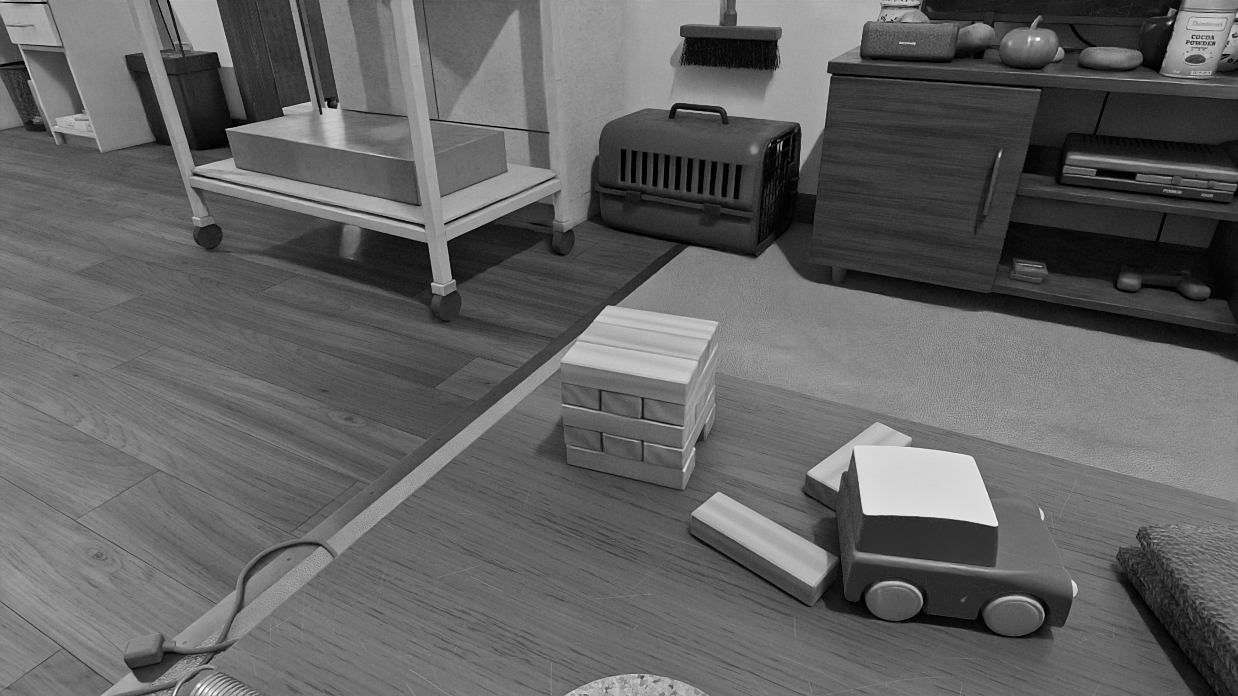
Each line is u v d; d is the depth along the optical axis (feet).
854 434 1.538
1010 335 4.863
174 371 4.627
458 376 4.517
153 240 6.743
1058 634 1.087
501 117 6.436
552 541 1.277
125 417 4.177
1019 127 4.441
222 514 3.445
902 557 1.068
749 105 6.650
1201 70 4.032
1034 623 1.062
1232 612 0.980
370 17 6.644
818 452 1.486
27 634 2.847
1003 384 4.333
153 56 5.723
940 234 4.945
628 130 6.228
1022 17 4.874
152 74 5.792
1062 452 3.752
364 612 1.147
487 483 1.418
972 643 1.077
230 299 5.569
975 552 1.042
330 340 4.959
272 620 1.135
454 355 4.749
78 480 3.682
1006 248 5.543
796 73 6.327
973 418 4.032
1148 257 5.348
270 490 3.593
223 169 6.174
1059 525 1.289
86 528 3.372
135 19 5.591
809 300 5.384
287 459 3.810
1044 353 4.646
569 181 6.603
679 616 1.130
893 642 1.081
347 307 5.410
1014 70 4.397
